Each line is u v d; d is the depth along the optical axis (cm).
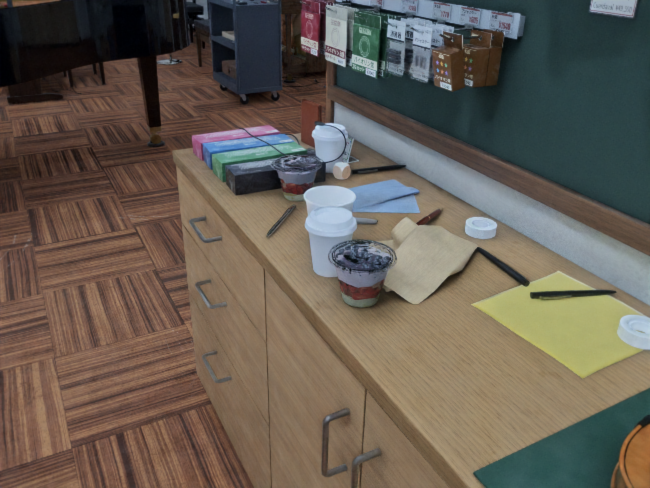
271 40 487.4
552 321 87.6
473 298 93.0
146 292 241.7
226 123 453.9
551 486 61.0
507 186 115.0
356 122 161.4
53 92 531.1
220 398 160.1
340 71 159.2
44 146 400.1
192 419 179.5
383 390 74.2
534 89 101.5
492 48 101.6
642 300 93.4
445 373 77.0
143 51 331.7
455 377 76.4
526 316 88.6
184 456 166.8
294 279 97.2
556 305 91.4
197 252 150.5
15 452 167.0
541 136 102.2
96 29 310.5
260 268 108.3
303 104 155.4
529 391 74.2
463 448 65.8
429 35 105.2
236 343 133.8
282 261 102.4
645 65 83.0
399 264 97.4
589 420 69.4
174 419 179.4
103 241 280.3
